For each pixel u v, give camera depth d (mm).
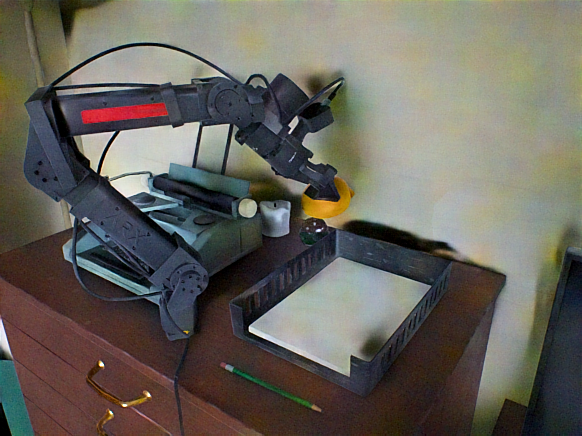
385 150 1063
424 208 1052
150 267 762
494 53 874
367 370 640
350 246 1015
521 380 1045
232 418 630
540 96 852
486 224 982
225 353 749
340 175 1152
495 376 1079
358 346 744
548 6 803
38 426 1168
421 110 987
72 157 629
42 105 581
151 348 760
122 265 927
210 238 924
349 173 1136
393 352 711
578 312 708
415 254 931
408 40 957
